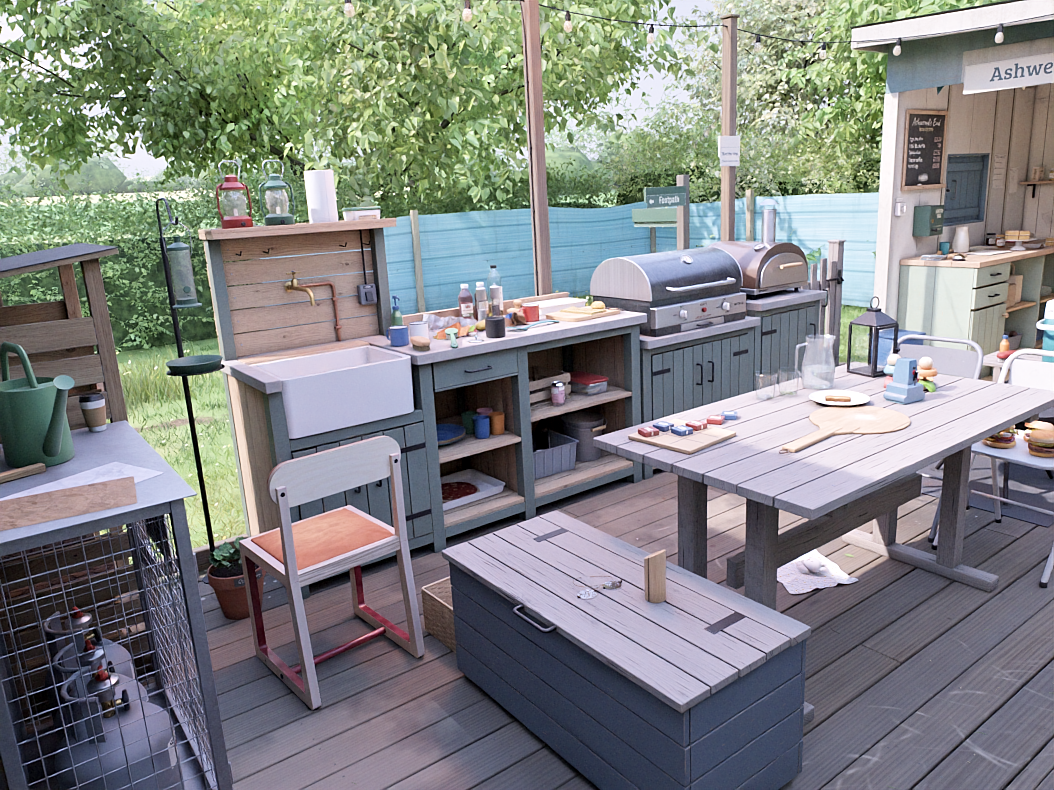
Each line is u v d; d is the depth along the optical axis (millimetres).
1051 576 2951
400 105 12427
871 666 2464
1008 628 2630
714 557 3243
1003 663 2444
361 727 2304
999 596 2831
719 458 2241
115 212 10540
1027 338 6204
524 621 2121
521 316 3757
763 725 1851
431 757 2164
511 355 3477
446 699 2413
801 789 1981
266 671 2608
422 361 3171
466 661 2454
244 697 2475
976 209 6443
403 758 2166
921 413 2564
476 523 3522
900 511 3594
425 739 2238
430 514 3359
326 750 2214
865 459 2171
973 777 1990
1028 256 5790
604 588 2123
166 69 12989
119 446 2095
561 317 3809
